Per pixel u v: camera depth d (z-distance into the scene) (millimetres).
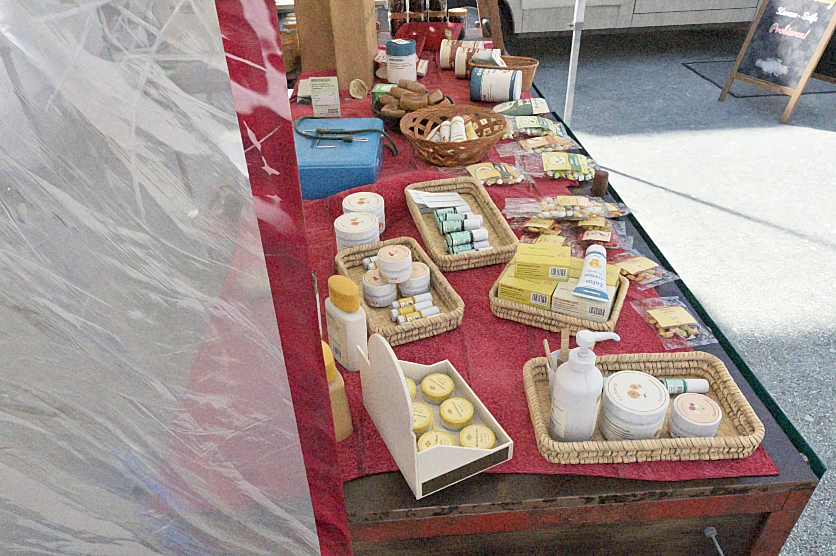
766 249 2617
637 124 3896
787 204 2946
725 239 2696
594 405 713
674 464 737
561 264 937
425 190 1277
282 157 357
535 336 946
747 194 3046
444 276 1092
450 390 822
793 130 3726
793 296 2335
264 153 359
